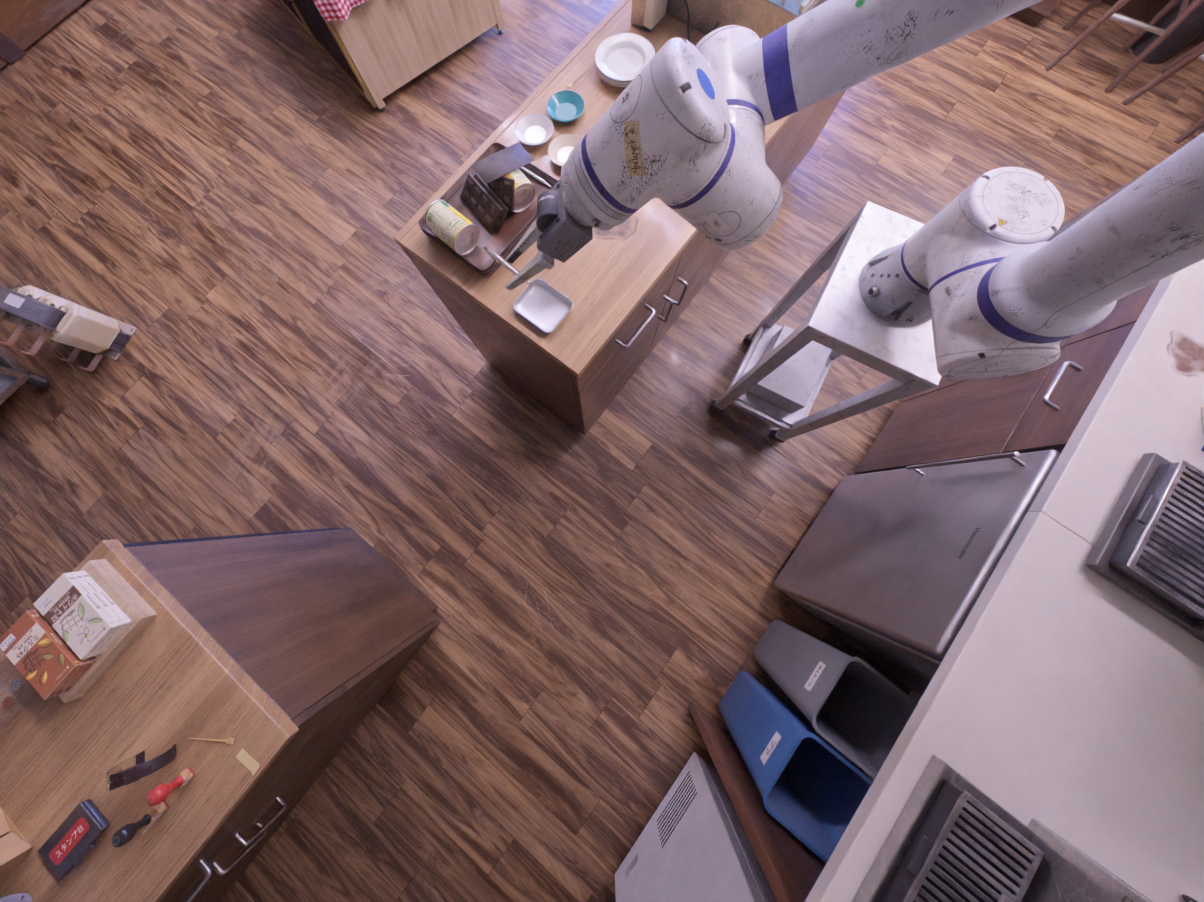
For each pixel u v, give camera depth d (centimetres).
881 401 110.5
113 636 80.8
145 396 192.4
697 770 143.4
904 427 155.8
